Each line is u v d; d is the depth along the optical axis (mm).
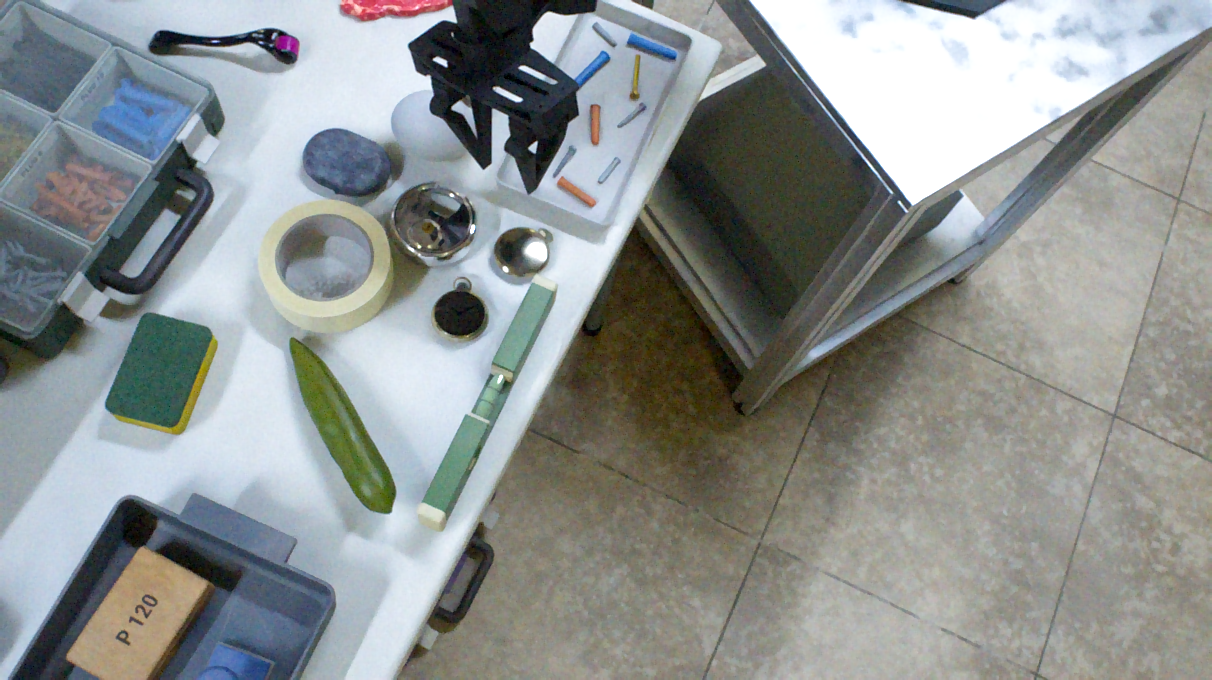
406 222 979
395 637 876
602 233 1022
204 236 980
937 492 1728
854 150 1106
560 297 995
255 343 950
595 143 1050
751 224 1576
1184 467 1787
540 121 813
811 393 1764
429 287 985
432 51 867
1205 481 1782
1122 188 1965
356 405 940
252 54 1050
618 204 1009
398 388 949
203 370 922
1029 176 1562
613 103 1068
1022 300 1864
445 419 944
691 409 1734
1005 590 1683
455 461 889
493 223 1014
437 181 993
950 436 1763
